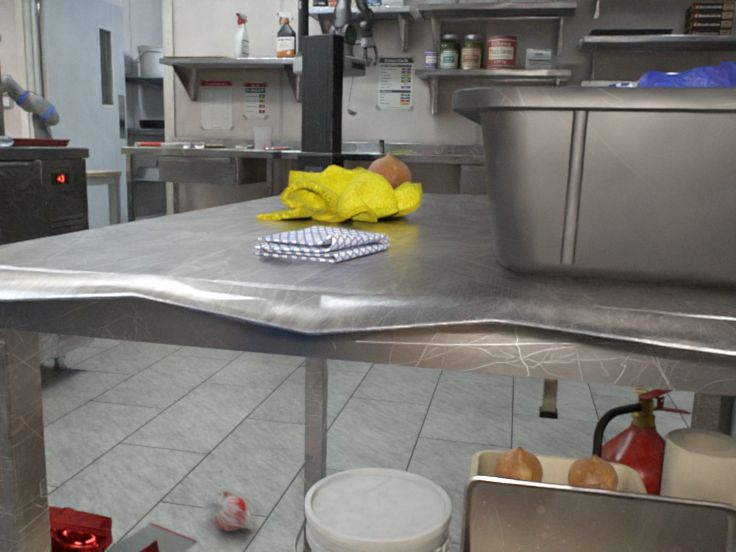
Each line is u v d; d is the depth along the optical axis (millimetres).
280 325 345
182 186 4580
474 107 404
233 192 4511
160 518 1754
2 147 2292
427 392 2715
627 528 944
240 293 364
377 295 358
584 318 321
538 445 2251
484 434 2327
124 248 508
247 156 3769
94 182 3838
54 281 378
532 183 415
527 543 969
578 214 410
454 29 4050
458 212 875
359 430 2333
